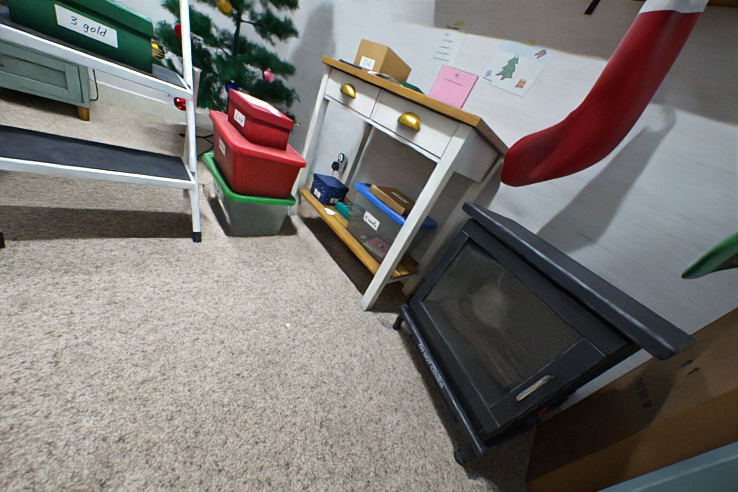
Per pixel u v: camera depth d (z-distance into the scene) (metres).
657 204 0.648
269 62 1.193
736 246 0.409
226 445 0.463
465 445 0.678
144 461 0.403
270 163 0.852
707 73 0.579
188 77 0.751
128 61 0.601
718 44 0.565
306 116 1.771
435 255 1.063
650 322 0.411
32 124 0.980
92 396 0.437
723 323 0.550
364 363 0.751
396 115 0.771
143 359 0.514
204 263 0.793
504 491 0.623
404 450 0.597
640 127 0.659
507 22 0.854
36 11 0.494
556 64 0.771
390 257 0.831
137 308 0.591
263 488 0.438
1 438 0.361
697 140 0.596
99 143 0.679
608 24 0.685
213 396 0.516
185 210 0.965
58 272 0.578
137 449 0.410
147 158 0.725
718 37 0.565
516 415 0.511
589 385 0.775
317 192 1.210
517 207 0.877
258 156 0.799
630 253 0.690
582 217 0.755
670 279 0.643
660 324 0.438
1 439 0.360
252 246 0.967
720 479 0.346
